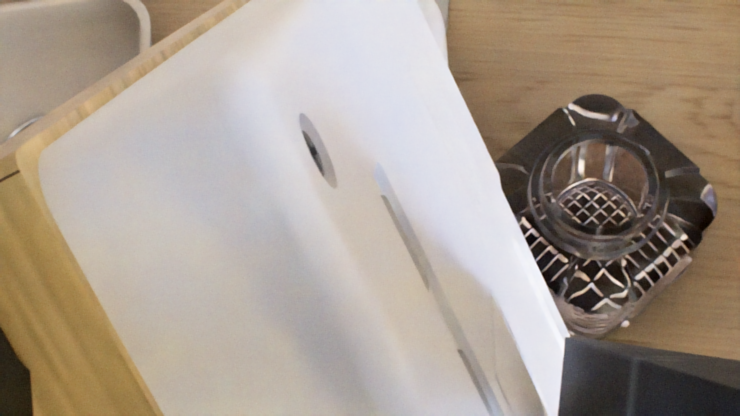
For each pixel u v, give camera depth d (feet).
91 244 0.256
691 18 1.474
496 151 1.425
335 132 0.302
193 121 0.249
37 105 1.485
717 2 1.480
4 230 0.253
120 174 0.252
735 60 1.446
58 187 0.254
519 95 1.451
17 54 1.516
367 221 0.293
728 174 1.388
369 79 0.389
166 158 0.250
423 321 0.306
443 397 0.290
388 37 0.482
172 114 0.251
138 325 0.261
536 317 0.609
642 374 0.361
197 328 0.260
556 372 0.591
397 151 0.381
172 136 0.250
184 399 0.265
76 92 1.487
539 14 1.493
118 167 0.252
